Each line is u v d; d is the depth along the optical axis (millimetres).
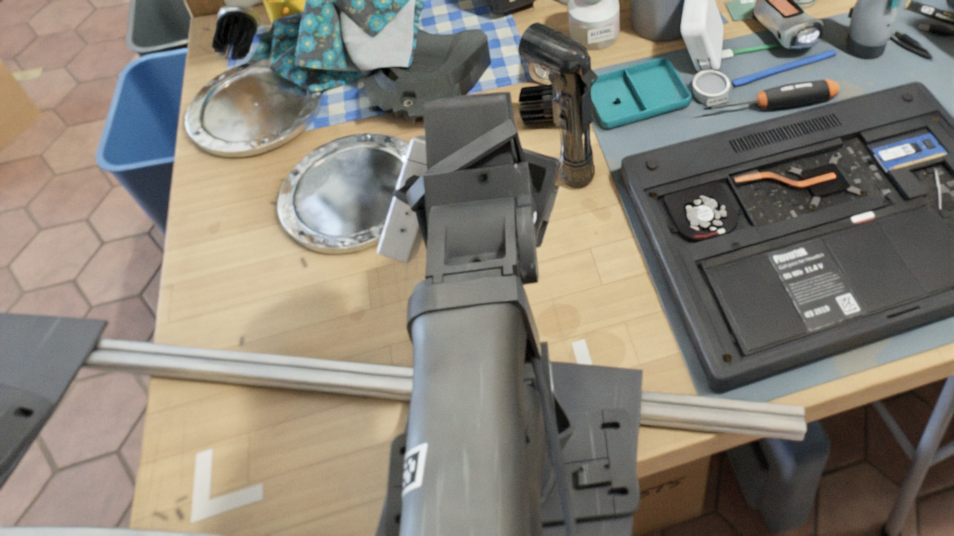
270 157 918
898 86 933
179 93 1701
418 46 993
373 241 821
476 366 404
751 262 772
